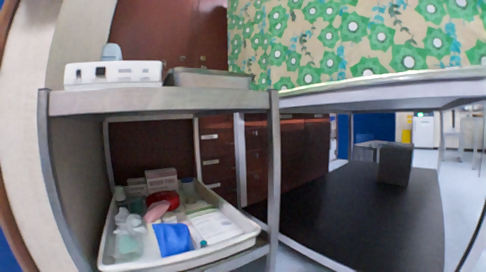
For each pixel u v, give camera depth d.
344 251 0.499
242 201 1.016
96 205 0.467
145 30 0.817
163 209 0.503
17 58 0.139
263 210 0.957
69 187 0.285
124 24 0.743
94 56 0.527
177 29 0.921
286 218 0.841
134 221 0.467
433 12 0.179
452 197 0.721
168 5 0.872
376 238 0.507
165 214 0.539
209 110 0.768
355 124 2.571
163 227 0.394
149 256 0.362
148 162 0.862
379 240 0.488
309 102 0.584
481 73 0.114
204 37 1.018
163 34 0.878
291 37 0.599
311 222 0.766
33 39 0.158
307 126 1.556
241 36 0.877
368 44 0.361
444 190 0.881
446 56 0.184
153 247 0.405
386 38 0.313
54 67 0.224
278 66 0.672
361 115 2.464
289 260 0.751
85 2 0.301
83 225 0.307
